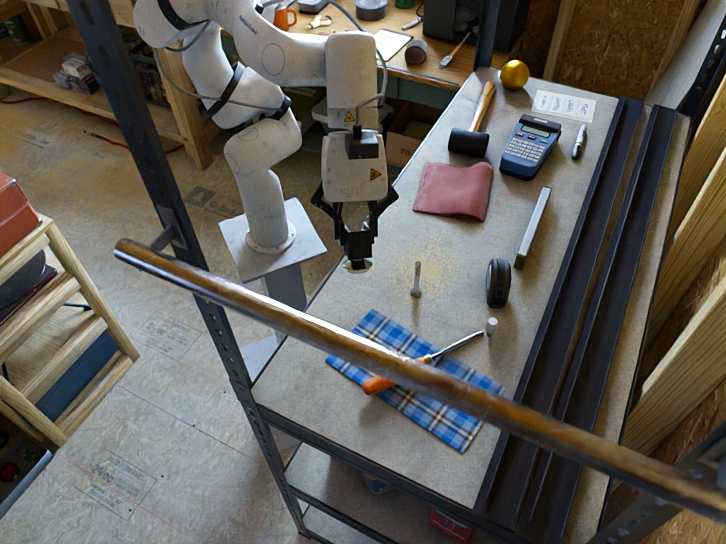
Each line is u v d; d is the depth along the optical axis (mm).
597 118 1446
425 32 2006
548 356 984
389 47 1969
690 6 1800
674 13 1959
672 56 1935
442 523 1157
